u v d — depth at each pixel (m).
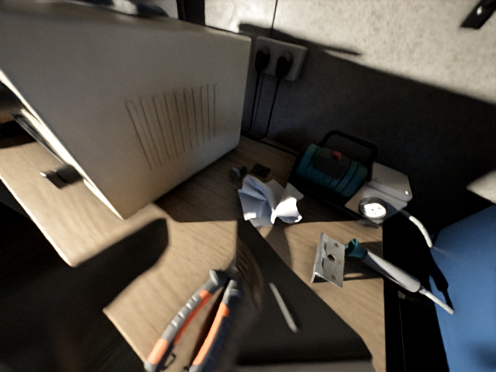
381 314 0.250
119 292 0.080
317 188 0.404
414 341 0.331
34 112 0.139
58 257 0.936
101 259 0.073
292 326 0.052
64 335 0.052
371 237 0.350
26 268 0.878
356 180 0.333
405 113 0.366
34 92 0.132
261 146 0.546
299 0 0.359
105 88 0.169
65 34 0.131
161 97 0.223
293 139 0.552
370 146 0.326
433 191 0.418
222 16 0.461
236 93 0.361
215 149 0.399
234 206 0.352
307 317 0.055
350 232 0.351
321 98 0.440
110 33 0.152
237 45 0.294
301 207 0.380
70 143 0.167
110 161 0.208
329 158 0.323
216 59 0.270
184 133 0.288
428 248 0.350
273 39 0.425
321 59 0.395
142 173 0.257
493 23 0.255
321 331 0.051
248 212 0.318
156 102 0.219
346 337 0.050
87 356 0.700
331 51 0.377
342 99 0.416
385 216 0.330
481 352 0.205
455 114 0.328
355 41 0.347
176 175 0.326
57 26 0.127
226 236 0.300
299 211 0.370
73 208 0.293
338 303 0.251
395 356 0.347
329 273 0.241
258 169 0.454
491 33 0.261
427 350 0.287
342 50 0.366
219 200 0.357
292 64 0.399
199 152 0.352
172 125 0.259
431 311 0.298
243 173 0.434
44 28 0.122
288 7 0.375
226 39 0.267
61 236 0.257
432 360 0.270
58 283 0.061
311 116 0.480
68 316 0.055
